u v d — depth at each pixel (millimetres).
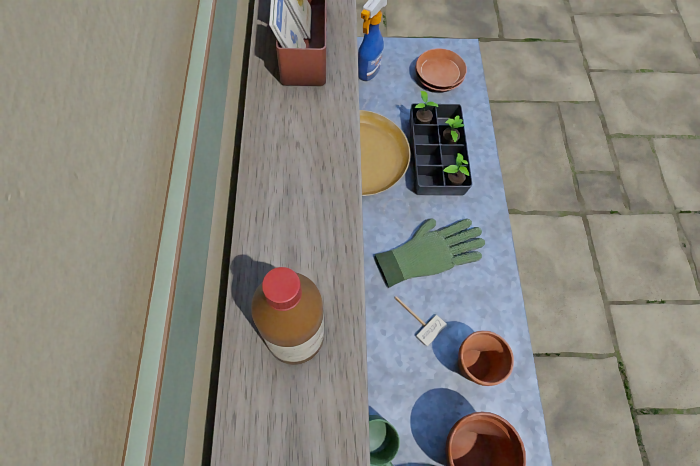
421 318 993
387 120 1170
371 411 913
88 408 307
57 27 271
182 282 359
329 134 696
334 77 742
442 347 969
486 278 1035
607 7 2651
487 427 853
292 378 551
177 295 347
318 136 694
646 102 2374
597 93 2387
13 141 234
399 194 1115
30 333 247
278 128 698
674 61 2497
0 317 225
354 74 746
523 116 2311
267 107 713
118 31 350
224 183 705
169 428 330
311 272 606
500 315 1001
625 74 2447
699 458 1696
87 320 306
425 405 921
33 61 249
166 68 453
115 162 345
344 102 722
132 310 376
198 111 407
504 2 2640
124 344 361
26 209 244
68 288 283
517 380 947
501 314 1002
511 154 2216
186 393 370
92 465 313
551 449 1692
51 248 266
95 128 316
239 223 631
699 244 2053
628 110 2349
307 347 489
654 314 1914
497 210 1106
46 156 261
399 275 1012
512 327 991
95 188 316
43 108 258
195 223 393
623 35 2565
